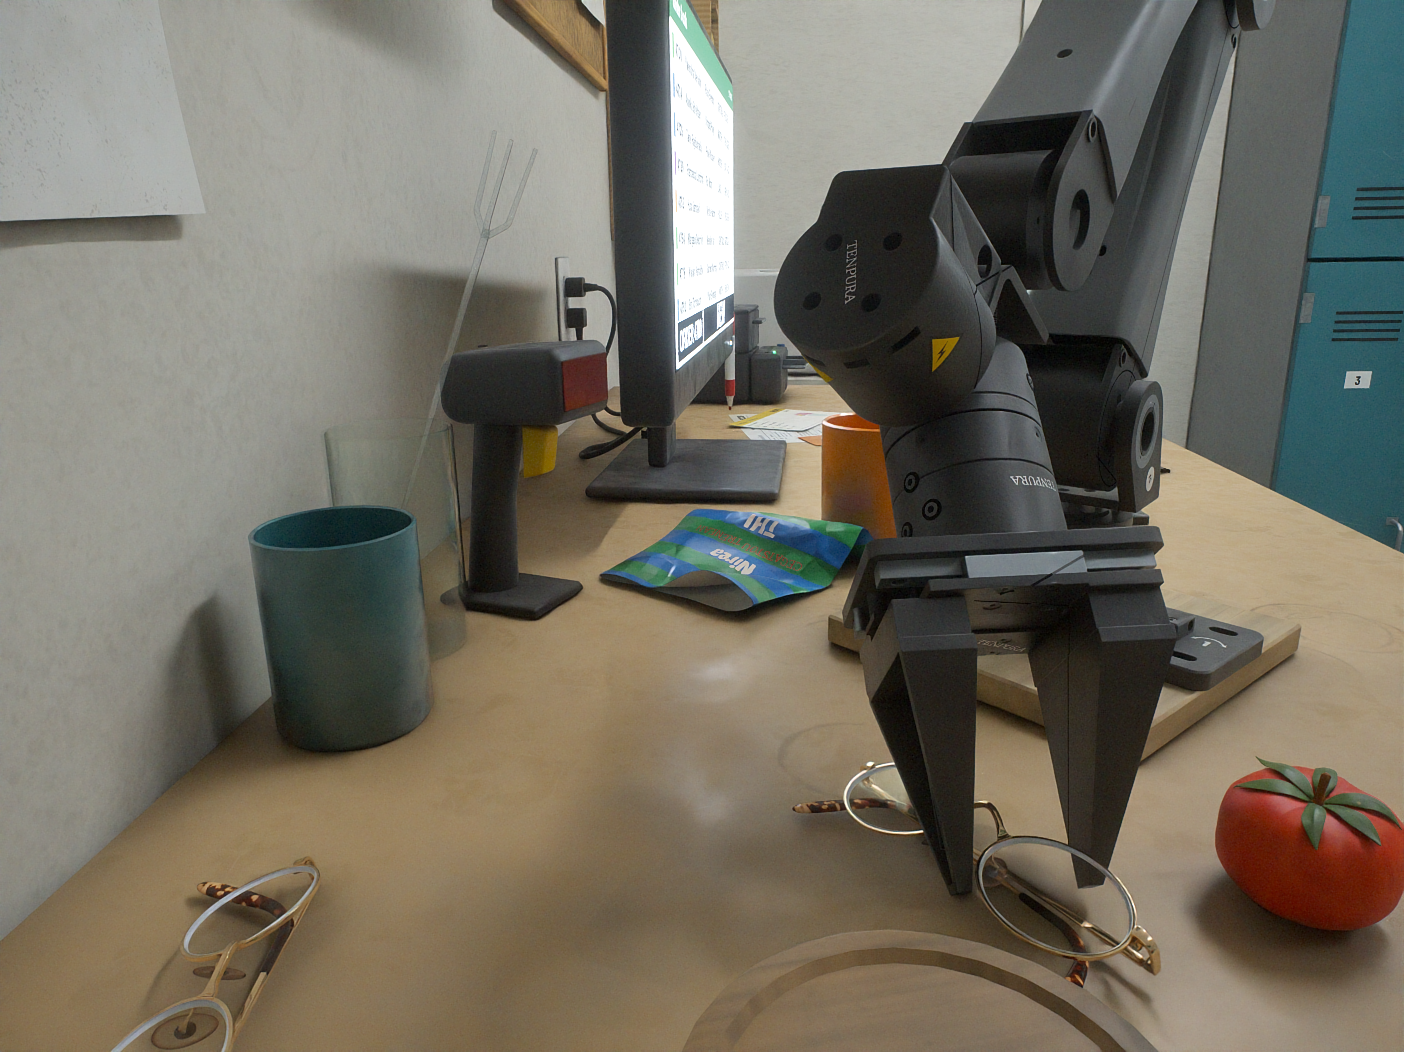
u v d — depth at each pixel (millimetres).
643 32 642
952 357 322
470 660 546
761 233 2429
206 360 456
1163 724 432
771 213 2414
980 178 391
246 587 492
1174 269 2377
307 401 557
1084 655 324
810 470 996
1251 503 844
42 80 345
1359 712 470
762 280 1976
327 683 436
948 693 313
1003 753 437
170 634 430
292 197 538
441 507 788
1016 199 379
